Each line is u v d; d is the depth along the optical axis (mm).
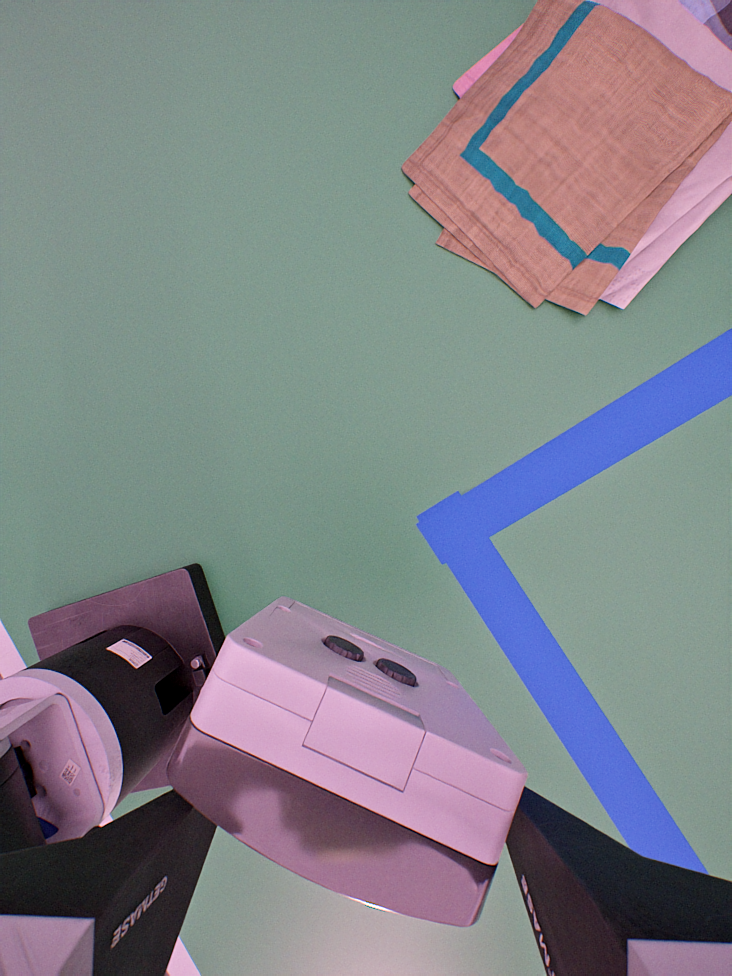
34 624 279
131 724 207
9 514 297
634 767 220
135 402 269
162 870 74
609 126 188
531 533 223
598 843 78
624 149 187
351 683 101
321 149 233
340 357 238
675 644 212
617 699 219
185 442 263
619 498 213
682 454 205
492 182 207
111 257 266
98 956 57
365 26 224
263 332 247
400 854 86
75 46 261
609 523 214
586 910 64
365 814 87
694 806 215
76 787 188
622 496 212
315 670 98
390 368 233
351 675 107
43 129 270
